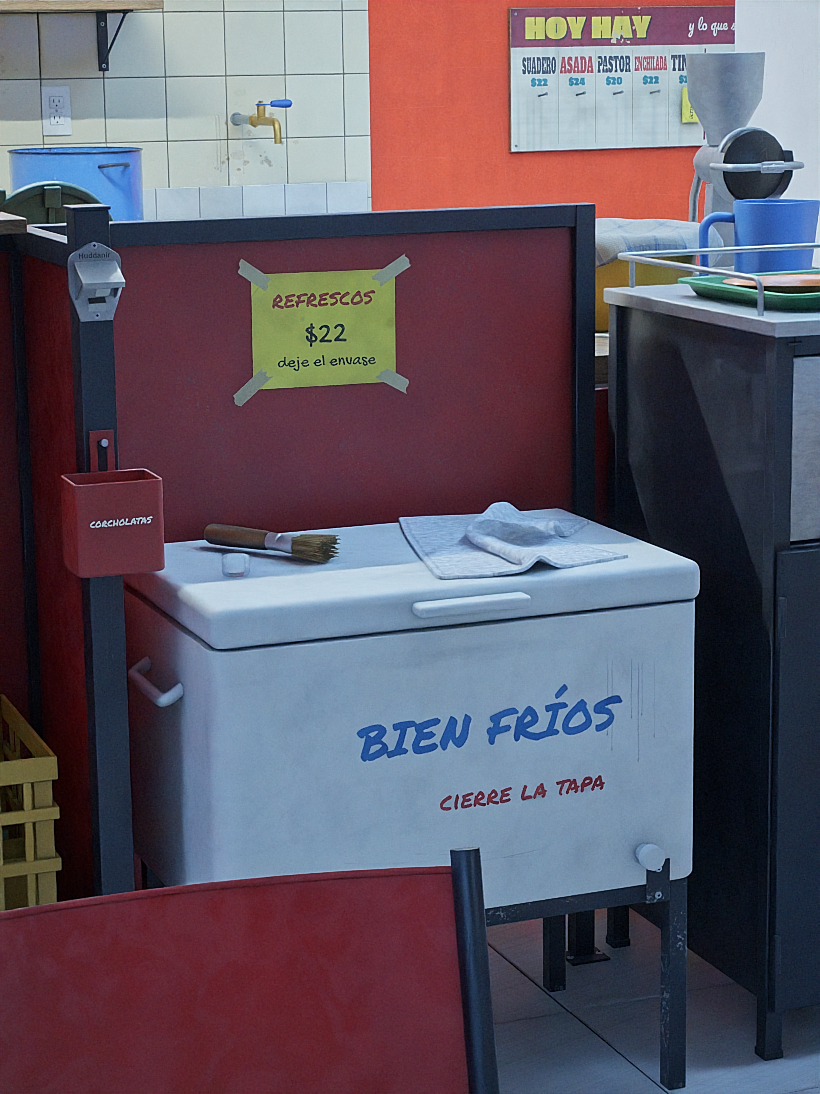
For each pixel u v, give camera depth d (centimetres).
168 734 292.9
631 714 293.9
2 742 307.5
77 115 583.9
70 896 308.2
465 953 145.8
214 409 317.2
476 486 333.2
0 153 578.8
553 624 287.7
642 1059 316.8
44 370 296.5
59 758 307.3
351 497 326.6
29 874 281.4
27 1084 140.0
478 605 280.5
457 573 286.7
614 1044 321.6
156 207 592.3
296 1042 145.0
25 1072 140.0
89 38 581.7
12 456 308.3
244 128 599.8
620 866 297.2
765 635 305.8
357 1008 145.7
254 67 598.0
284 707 276.8
